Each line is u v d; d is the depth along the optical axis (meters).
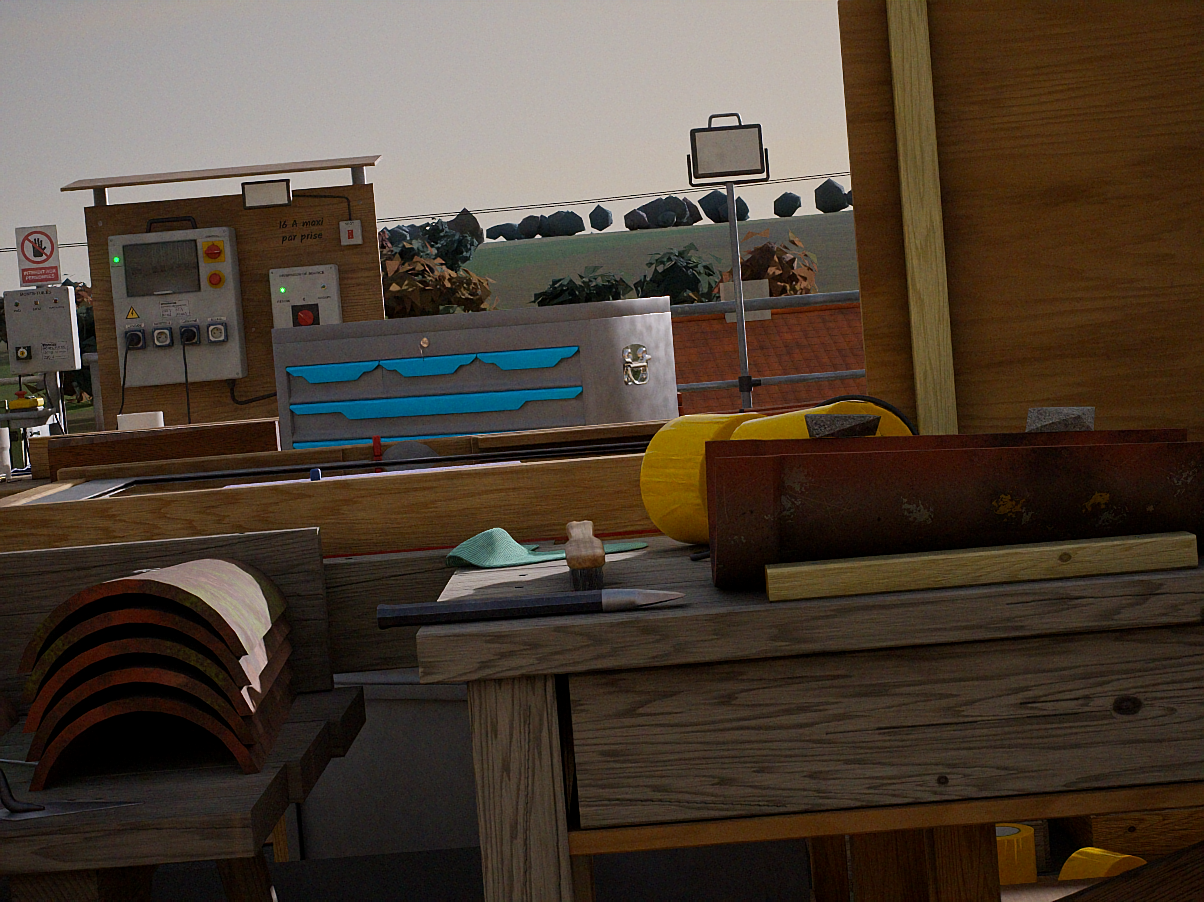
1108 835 4.556
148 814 2.003
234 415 8.398
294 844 4.071
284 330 4.068
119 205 8.359
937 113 2.683
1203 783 1.989
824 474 1.991
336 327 4.016
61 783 2.178
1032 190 2.688
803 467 1.989
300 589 2.587
